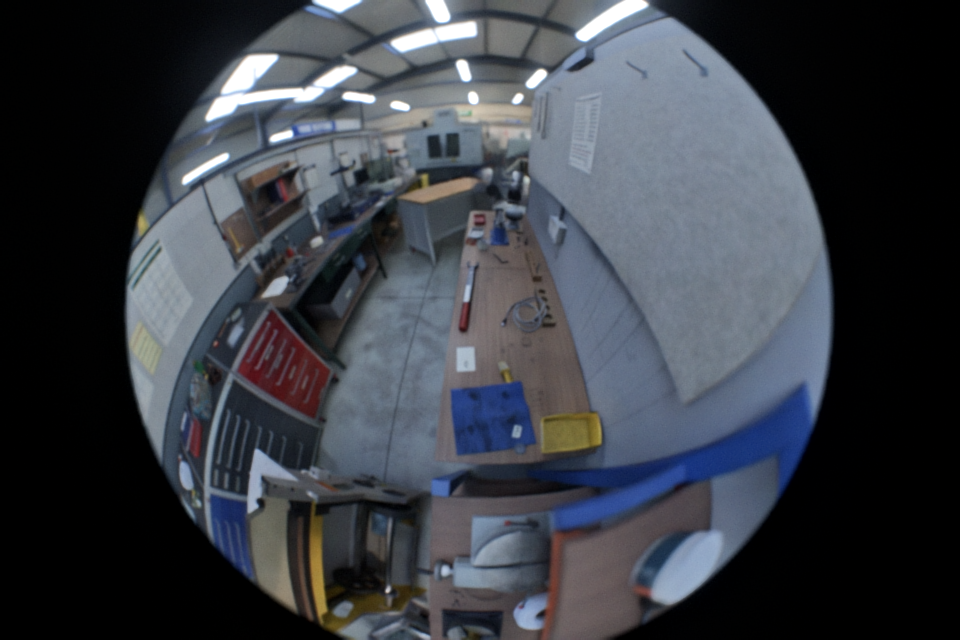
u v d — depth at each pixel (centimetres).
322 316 168.1
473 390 63.0
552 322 78.1
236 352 54.2
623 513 24.5
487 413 55.6
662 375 28.7
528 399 60.5
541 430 51.5
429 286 235.6
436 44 259.9
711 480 8.4
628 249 38.2
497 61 406.3
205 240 42.5
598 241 51.9
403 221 245.9
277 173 87.1
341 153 179.0
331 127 142.7
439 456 48.5
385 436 123.7
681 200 19.5
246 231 82.3
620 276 42.5
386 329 192.6
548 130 76.6
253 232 90.3
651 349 33.2
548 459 47.0
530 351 72.8
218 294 63.4
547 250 111.6
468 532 32.6
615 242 43.3
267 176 77.9
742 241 9.4
